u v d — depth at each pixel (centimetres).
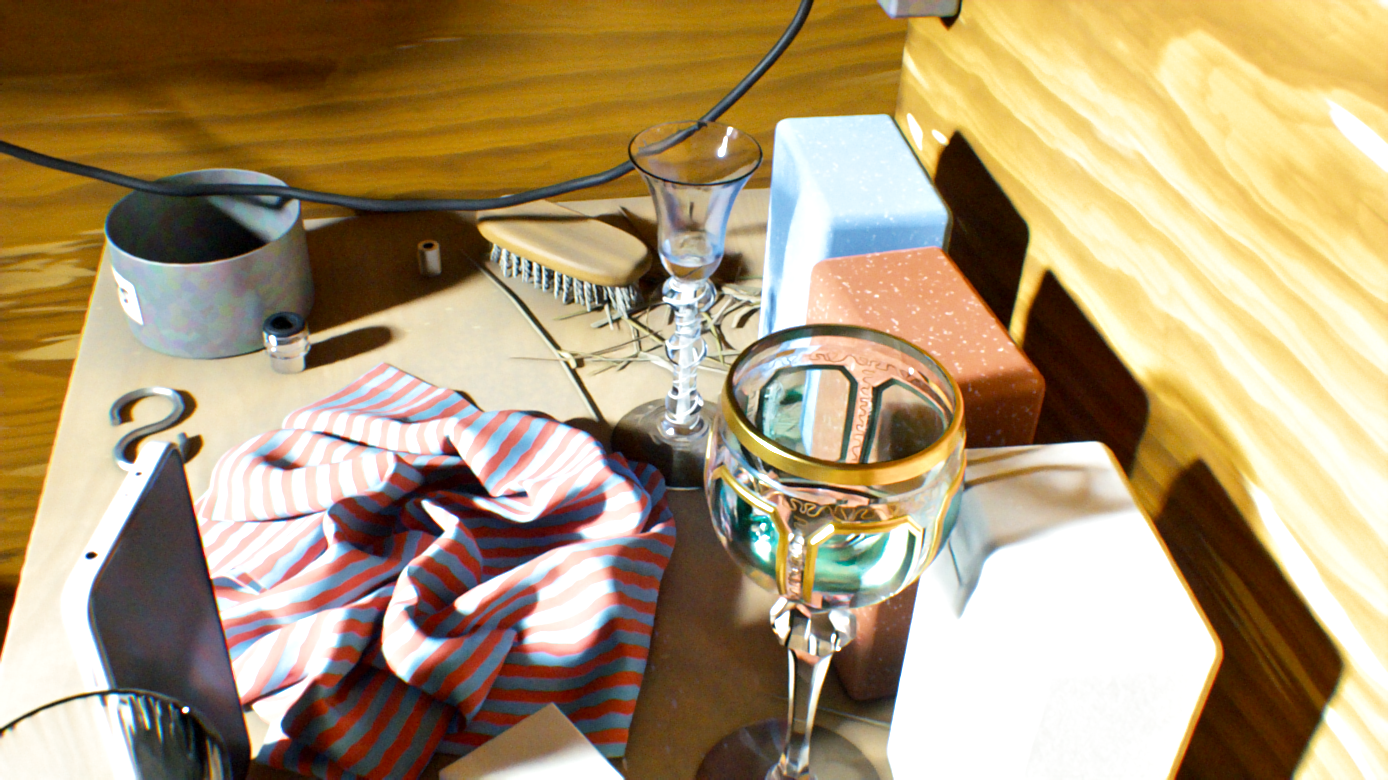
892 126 65.4
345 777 54.2
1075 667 39.5
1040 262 61.3
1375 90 39.0
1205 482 49.6
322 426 69.9
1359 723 42.3
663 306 81.8
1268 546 46.1
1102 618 40.7
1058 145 58.6
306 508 64.3
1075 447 46.9
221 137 83.8
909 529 40.9
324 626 56.7
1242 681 48.4
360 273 83.3
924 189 60.7
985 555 43.1
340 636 55.8
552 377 75.9
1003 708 41.9
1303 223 42.8
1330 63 40.8
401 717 55.8
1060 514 44.2
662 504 66.9
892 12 66.8
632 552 61.0
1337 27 40.4
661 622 61.9
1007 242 64.6
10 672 58.3
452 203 78.1
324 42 81.6
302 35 81.1
